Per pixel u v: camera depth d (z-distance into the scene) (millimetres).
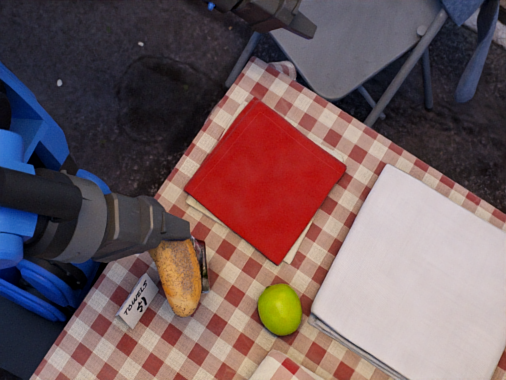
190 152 1224
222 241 1170
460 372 1075
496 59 2165
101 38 2176
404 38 1647
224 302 1135
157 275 1149
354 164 1219
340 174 1202
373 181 1209
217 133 1237
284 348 1110
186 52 2160
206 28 2191
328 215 1187
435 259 1145
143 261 1157
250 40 1994
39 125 1080
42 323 1697
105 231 818
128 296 1123
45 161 1153
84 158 2037
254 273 1152
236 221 1173
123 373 1094
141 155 2041
